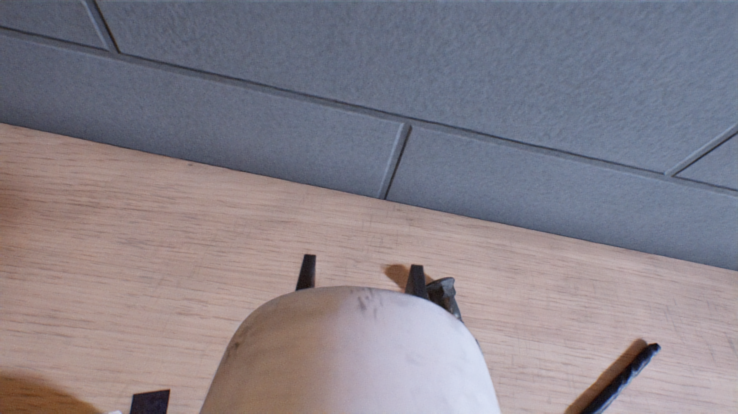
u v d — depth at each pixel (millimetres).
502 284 304
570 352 282
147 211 283
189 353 235
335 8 188
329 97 238
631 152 247
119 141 306
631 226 320
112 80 249
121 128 292
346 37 201
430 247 311
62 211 271
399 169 292
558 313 299
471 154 267
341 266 287
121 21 210
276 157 299
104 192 285
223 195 303
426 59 206
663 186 271
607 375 277
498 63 203
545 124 235
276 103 248
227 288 262
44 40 228
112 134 300
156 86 249
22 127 304
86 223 269
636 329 303
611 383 274
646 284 331
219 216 292
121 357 227
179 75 238
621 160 254
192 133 286
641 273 337
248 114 261
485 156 267
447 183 300
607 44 186
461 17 184
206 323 246
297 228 298
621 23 177
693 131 226
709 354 303
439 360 80
